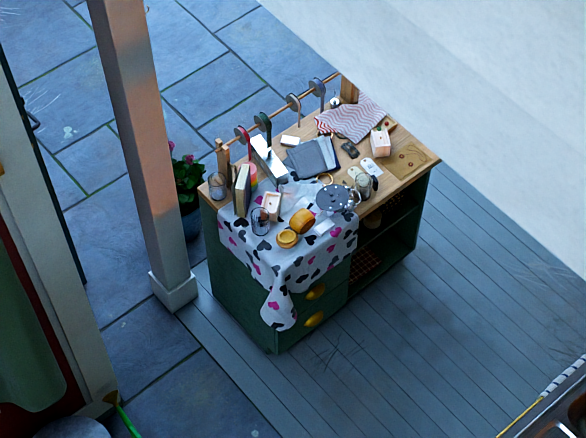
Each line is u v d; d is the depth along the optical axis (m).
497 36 1.410
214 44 5.032
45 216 2.728
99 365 3.531
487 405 3.926
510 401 3.937
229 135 4.697
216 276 3.992
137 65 2.930
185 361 4.026
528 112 1.451
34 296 2.987
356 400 3.932
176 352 4.047
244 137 3.393
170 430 3.858
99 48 2.927
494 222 4.423
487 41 1.435
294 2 1.830
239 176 3.344
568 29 1.290
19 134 2.437
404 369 4.011
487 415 3.902
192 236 4.322
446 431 3.863
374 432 3.858
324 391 3.953
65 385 3.165
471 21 1.438
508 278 4.258
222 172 3.505
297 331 3.897
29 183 2.588
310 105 4.807
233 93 4.847
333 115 3.716
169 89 4.859
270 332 3.827
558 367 4.023
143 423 3.874
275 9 1.904
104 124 4.735
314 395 3.943
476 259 4.311
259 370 4.003
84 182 4.534
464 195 4.506
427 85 1.630
